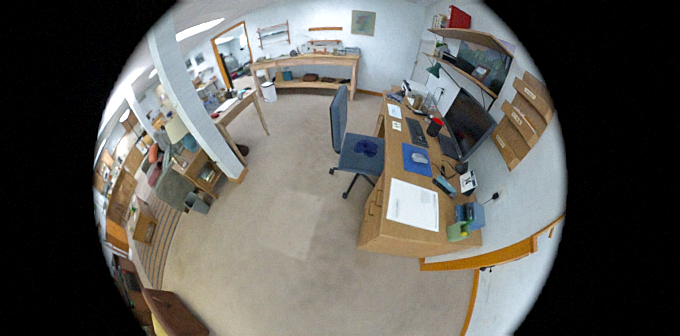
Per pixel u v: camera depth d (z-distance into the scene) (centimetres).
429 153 75.1
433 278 92.7
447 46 65.2
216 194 142.3
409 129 85.5
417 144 78.0
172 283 70.3
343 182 150.5
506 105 24.6
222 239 114.3
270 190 145.7
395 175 66.0
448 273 92.2
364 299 90.3
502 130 34.9
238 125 218.2
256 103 145.6
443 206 56.3
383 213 55.9
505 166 35.2
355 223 127.0
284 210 133.9
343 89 81.5
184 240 106.4
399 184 63.1
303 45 199.9
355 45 186.3
